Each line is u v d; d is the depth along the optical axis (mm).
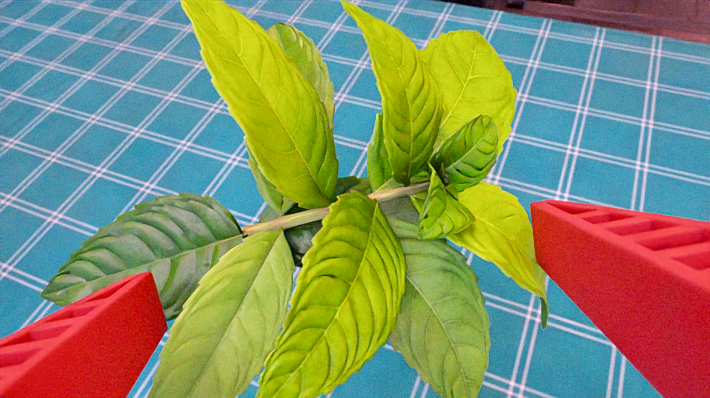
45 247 399
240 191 421
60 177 446
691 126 433
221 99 497
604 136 433
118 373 90
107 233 129
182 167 443
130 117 490
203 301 111
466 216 101
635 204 387
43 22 610
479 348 121
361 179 137
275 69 107
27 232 409
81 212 419
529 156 424
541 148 429
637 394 301
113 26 594
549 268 105
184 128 475
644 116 444
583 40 517
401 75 105
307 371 90
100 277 129
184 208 129
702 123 434
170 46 560
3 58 568
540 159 421
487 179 412
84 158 459
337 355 93
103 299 96
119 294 97
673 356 65
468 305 121
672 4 1491
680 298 61
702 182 395
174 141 465
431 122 113
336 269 95
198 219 129
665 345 66
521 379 311
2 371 70
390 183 117
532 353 321
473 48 131
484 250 101
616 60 494
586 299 89
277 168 101
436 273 120
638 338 73
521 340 326
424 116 110
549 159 421
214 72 90
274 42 111
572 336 326
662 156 414
